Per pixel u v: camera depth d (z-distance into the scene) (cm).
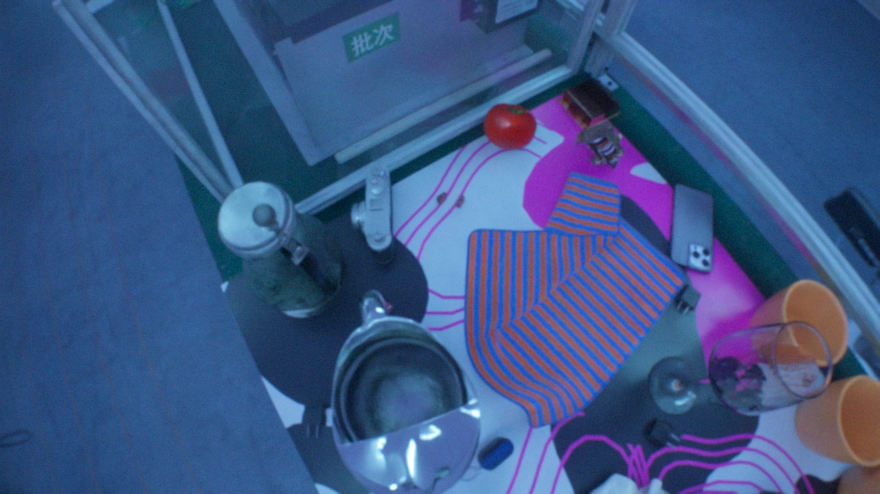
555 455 50.2
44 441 124.6
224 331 139.6
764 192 52.9
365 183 65.5
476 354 55.6
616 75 178.5
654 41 187.6
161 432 126.4
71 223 160.1
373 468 31.4
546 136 69.2
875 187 152.0
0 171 175.5
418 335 36.7
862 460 37.7
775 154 159.9
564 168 66.6
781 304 46.6
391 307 57.5
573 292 58.4
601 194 64.3
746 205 150.6
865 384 42.5
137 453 123.6
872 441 40.9
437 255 61.6
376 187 58.1
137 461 122.6
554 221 61.7
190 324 141.0
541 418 50.3
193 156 42.2
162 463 122.4
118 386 132.6
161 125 36.5
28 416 128.1
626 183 65.1
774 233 145.3
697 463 48.4
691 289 56.3
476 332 56.7
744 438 49.0
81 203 163.8
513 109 64.2
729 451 48.6
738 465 47.7
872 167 156.3
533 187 65.4
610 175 65.8
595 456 49.9
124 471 121.2
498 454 45.6
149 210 160.3
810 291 48.4
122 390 132.1
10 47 219.1
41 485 118.3
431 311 58.4
